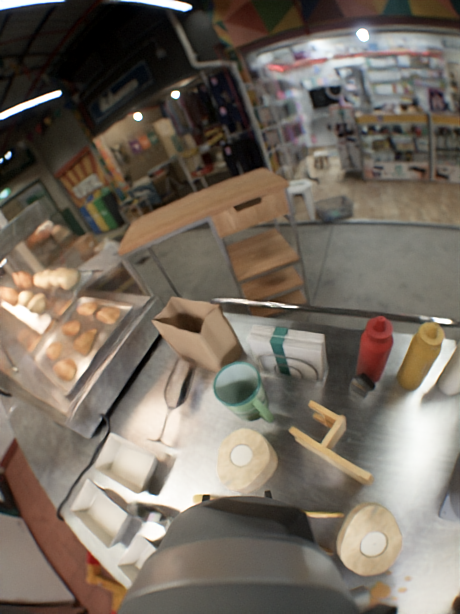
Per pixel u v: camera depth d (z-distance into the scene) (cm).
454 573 11.0
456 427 28.7
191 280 267.7
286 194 123.3
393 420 35.9
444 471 25.0
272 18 160.5
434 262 161.0
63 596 59.9
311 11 135.5
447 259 156.7
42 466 53.1
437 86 221.9
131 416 57.7
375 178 295.6
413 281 158.4
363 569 16.7
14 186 492.0
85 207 563.8
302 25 156.8
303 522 6.2
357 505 28.4
